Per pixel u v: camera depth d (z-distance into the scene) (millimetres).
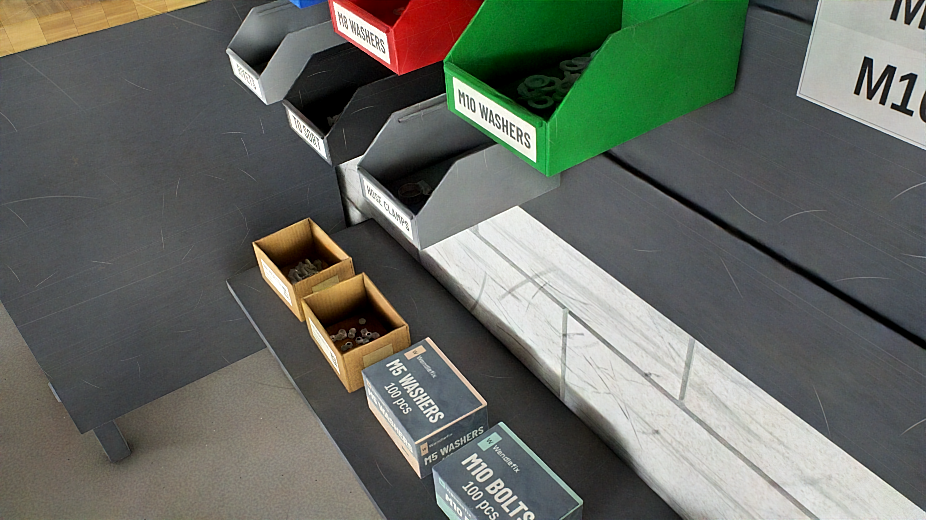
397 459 1035
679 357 816
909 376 549
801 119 554
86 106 1182
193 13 1202
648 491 973
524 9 584
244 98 1322
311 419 1635
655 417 904
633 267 801
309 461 1551
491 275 1130
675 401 861
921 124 467
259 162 1402
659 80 525
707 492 874
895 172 508
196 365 1557
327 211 1546
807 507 737
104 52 1157
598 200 806
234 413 1661
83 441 1627
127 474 1554
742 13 539
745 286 671
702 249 699
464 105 568
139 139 1255
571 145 508
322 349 1185
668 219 704
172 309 1457
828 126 537
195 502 1492
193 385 1732
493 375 1141
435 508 973
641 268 789
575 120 498
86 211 1266
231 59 1091
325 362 1183
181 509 1482
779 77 555
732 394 765
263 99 1033
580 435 1047
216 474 1540
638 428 947
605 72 491
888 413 594
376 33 647
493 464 924
